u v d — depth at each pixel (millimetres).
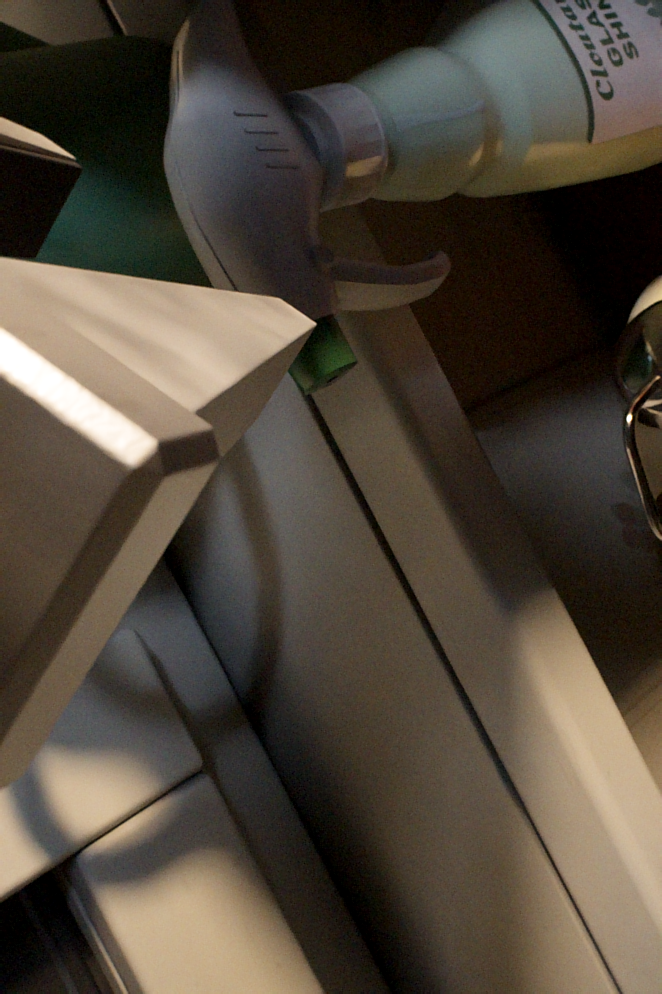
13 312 76
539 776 405
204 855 452
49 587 72
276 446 437
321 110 310
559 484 481
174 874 443
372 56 491
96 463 70
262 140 294
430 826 457
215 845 456
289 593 464
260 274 285
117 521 71
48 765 427
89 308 104
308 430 421
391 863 484
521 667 392
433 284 323
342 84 322
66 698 84
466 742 425
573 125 365
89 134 348
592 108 369
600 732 397
